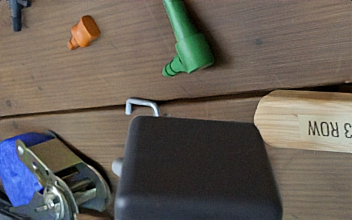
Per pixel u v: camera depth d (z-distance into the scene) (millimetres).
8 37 439
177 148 110
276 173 299
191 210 94
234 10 280
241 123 123
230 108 305
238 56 289
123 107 373
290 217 304
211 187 97
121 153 390
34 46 417
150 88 345
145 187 96
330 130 222
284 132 238
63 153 418
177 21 291
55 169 398
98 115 392
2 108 489
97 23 357
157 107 339
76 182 405
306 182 288
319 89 266
